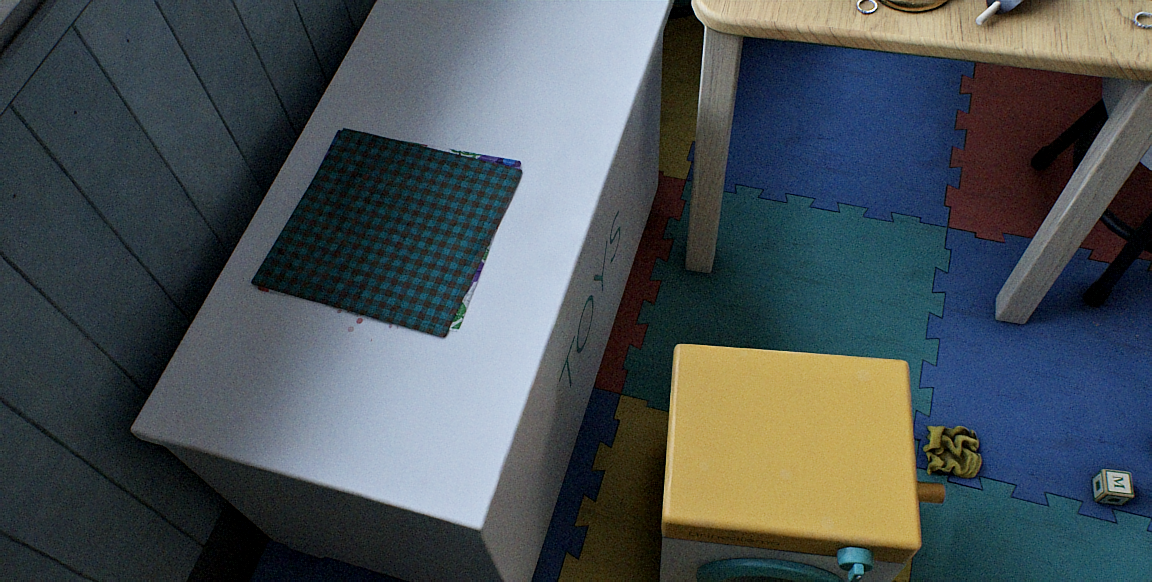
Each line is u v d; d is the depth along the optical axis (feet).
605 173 3.157
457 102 3.379
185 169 3.068
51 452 2.762
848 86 5.082
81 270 2.714
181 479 3.449
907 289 4.408
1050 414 4.037
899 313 4.347
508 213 3.103
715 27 3.155
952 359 4.206
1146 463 3.894
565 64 3.431
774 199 4.739
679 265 4.584
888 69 5.120
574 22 3.539
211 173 3.207
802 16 3.085
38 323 2.599
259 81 3.359
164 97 2.892
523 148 3.243
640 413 4.193
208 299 3.023
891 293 4.405
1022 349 4.203
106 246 2.792
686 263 4.511
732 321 4.397
